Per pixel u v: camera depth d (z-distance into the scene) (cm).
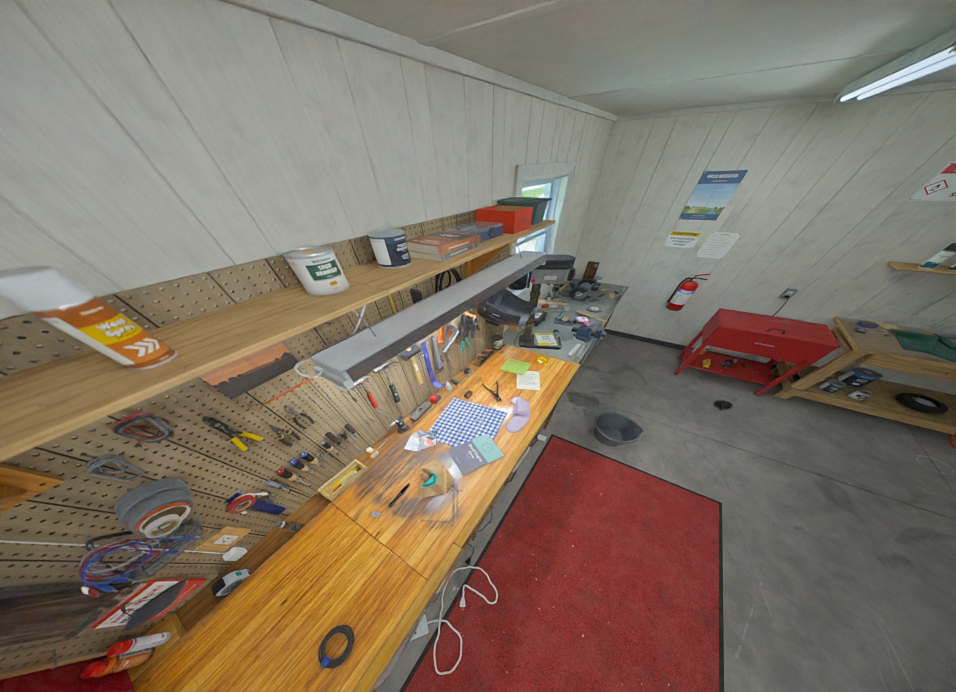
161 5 41.9
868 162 175.2
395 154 83.2
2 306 42.5
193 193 53.3
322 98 62.8
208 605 93.0
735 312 253.3
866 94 129.1
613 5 59.4
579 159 198.2
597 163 233.1
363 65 66.3
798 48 88.9
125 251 49.8
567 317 243.2
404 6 56.5
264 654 81.1
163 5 42.0
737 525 173.6
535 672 126.2
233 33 48.5
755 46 85.7
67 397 39.1
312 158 66.5
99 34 39.1
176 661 80.5
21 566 55.9
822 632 133.9
